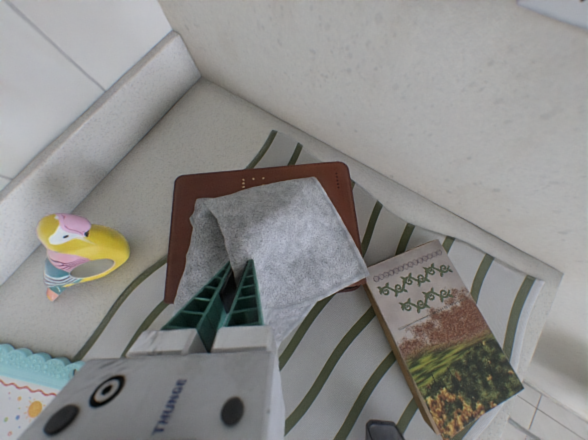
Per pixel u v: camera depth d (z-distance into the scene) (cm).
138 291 24.7
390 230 25.5
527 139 14.9
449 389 19.0
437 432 18.5
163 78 28.1
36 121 21.6
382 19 13.9
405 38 14.0
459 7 11.5
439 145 19.3
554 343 42.1
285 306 18.4
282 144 29.0
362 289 24.0
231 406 5.2
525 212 20.1
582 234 18.6
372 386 21.7
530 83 12.4
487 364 19.9
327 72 19.6
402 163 24.0
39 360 22.6
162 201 27.7
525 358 21.9
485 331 20.7
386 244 25.2
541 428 94.7
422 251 22.8
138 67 25.6
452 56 13.4
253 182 23.7
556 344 41.9
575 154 14.0
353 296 23.9
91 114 24.1
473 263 24.3
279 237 16.4
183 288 18.5
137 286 24.9
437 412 18.3
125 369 6.3
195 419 5.2
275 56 21.4
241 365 6.3
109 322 24.0
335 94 21.2
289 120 29.5
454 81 14.5
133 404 5.5
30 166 22.6
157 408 5.4
